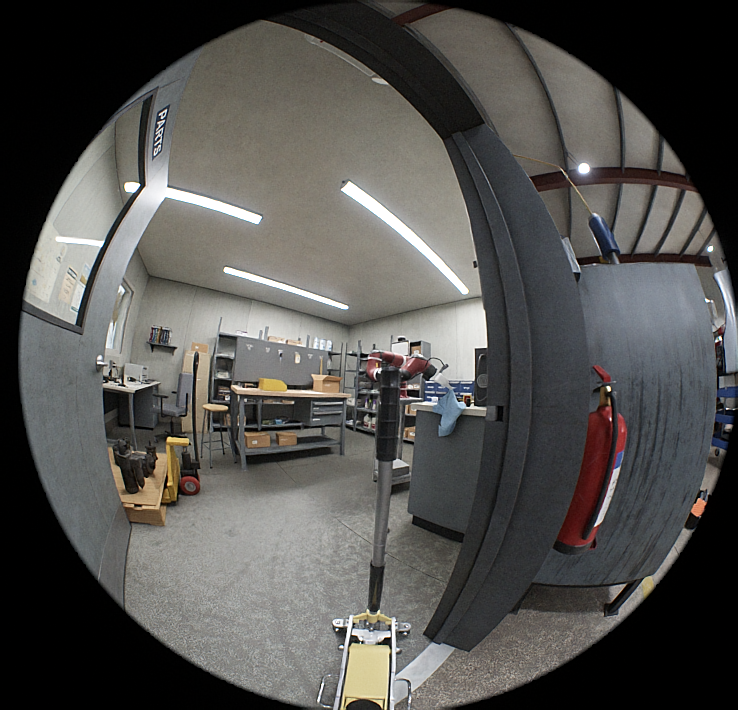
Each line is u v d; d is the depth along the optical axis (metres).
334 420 2.588
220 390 2.753
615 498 0.217
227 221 1.425
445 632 0.209
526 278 0.347
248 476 1.554
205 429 2.353
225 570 0.428
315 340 4.301
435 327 3.677
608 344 0.345
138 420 1.467
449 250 2.036
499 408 0.391
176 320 2.428
